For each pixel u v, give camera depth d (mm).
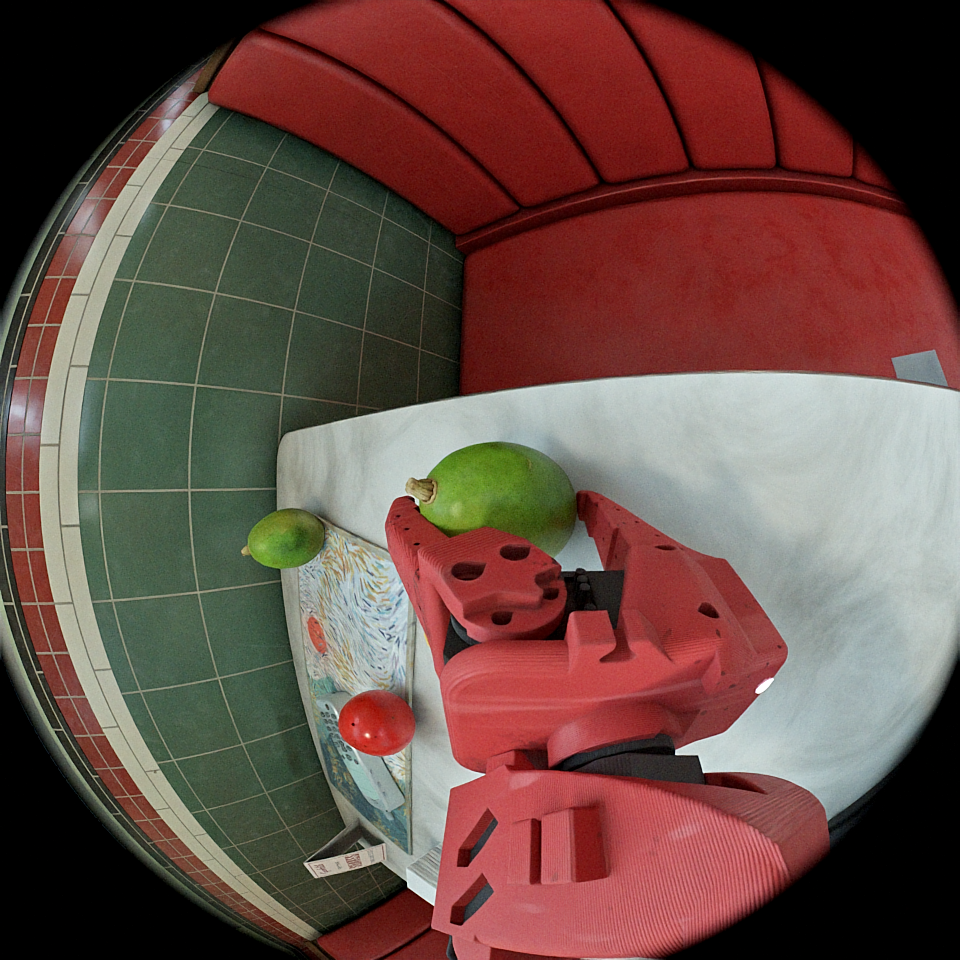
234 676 289
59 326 110
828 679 69
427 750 205
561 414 146
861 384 66
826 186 154
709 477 109
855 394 68
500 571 57
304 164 299
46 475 124
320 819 332
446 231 546
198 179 189
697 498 112
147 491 227
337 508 258
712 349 332
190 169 172
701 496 111
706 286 325
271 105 178
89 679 133
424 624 81
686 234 328
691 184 302
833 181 137
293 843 275
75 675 118
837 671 66
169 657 228
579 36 108
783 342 272
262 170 254
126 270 163
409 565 84
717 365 330
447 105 240
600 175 351
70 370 137
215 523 291
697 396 111
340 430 255
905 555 52
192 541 269
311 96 186
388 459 217
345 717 178
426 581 68
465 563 60
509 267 504
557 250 450
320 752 346
